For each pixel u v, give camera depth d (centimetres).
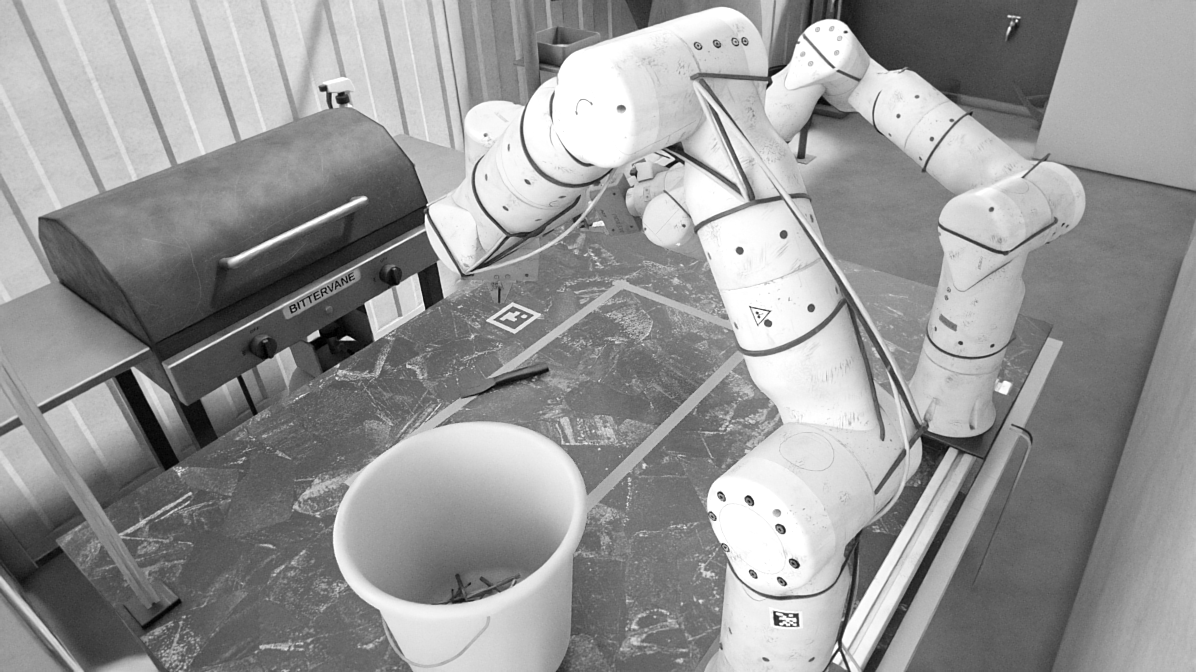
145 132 196.8
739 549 70.8
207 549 122.2
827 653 80.4
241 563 119.7
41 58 173.1
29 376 139.8
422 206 187.0
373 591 81.7
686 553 117.7
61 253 154.7
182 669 105.4
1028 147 409.0
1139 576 115.9
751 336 69.8
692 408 144.3
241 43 208.6
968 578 195.8
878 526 120.1
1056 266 312.8
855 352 70.2
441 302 177.6
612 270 185.6
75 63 178.4
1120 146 369.4
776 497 64.9
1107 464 224.7
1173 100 347.2
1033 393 143.7
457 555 112.5
